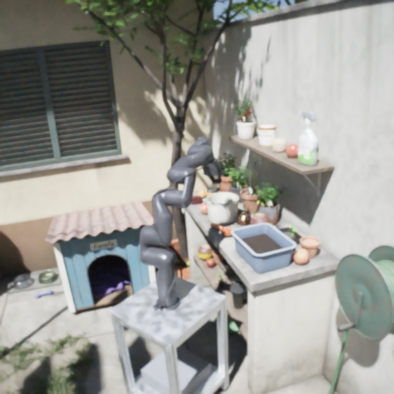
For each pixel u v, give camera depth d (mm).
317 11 1705
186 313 1795
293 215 2292
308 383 2141
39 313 2937
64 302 3074
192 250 3026
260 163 2617
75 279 2787
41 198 3378
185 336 1686
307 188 2088
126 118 3381
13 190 3273
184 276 3309
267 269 1812
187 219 2969
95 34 3060
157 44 3245
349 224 1769
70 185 3423
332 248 1939
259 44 2331
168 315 1788
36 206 3387
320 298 1958
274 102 2285
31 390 2178
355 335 1835
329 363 2115
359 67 1515
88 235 2709
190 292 1960
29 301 3099
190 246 3022
